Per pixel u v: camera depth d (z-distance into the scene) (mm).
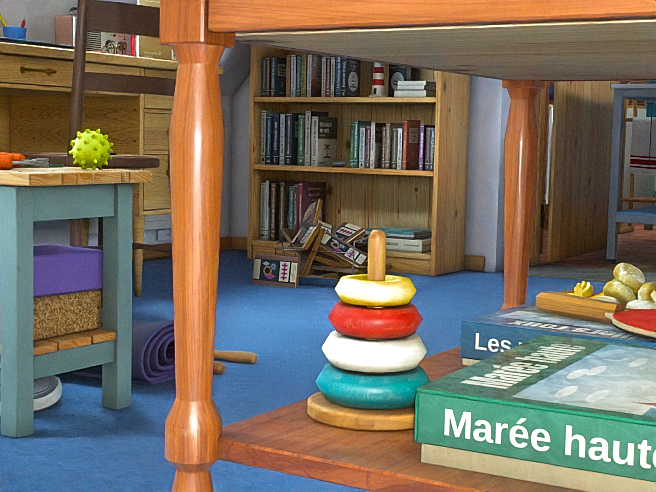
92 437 1934
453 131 4385
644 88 4801
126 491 1647
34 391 2099
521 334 1229
